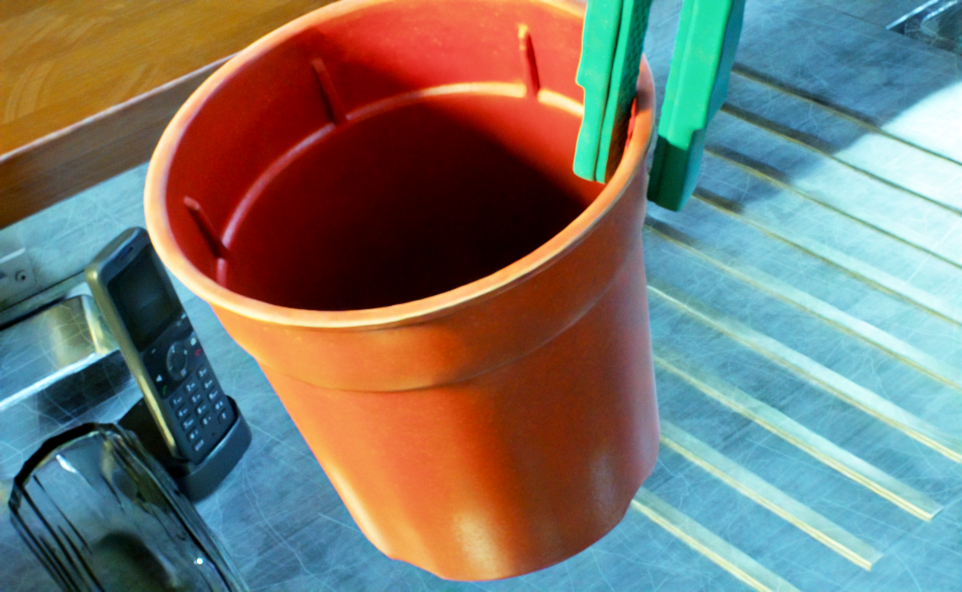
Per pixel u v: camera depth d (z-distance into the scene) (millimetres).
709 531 925
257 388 1065
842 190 1190
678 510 941
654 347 1060
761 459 973
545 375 530
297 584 923
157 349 954
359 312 484
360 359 503
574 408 549
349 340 496
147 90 1004
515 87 606
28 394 998
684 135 509
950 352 1036
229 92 583
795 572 900
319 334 497
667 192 525
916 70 1316
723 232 1161
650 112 519
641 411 591
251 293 591
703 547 917
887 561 901
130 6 1098
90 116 985
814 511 931
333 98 608
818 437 979
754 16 1412
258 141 597
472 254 660
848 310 1079
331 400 533
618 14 493
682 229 1168
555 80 594
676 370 1041
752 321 1078
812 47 1360
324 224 627
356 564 932
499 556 591
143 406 1018
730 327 1070
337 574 927
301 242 621
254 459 1010
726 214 1178
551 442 553
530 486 565
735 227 1164
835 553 908
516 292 493
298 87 601
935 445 969
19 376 1072
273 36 592
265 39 592
